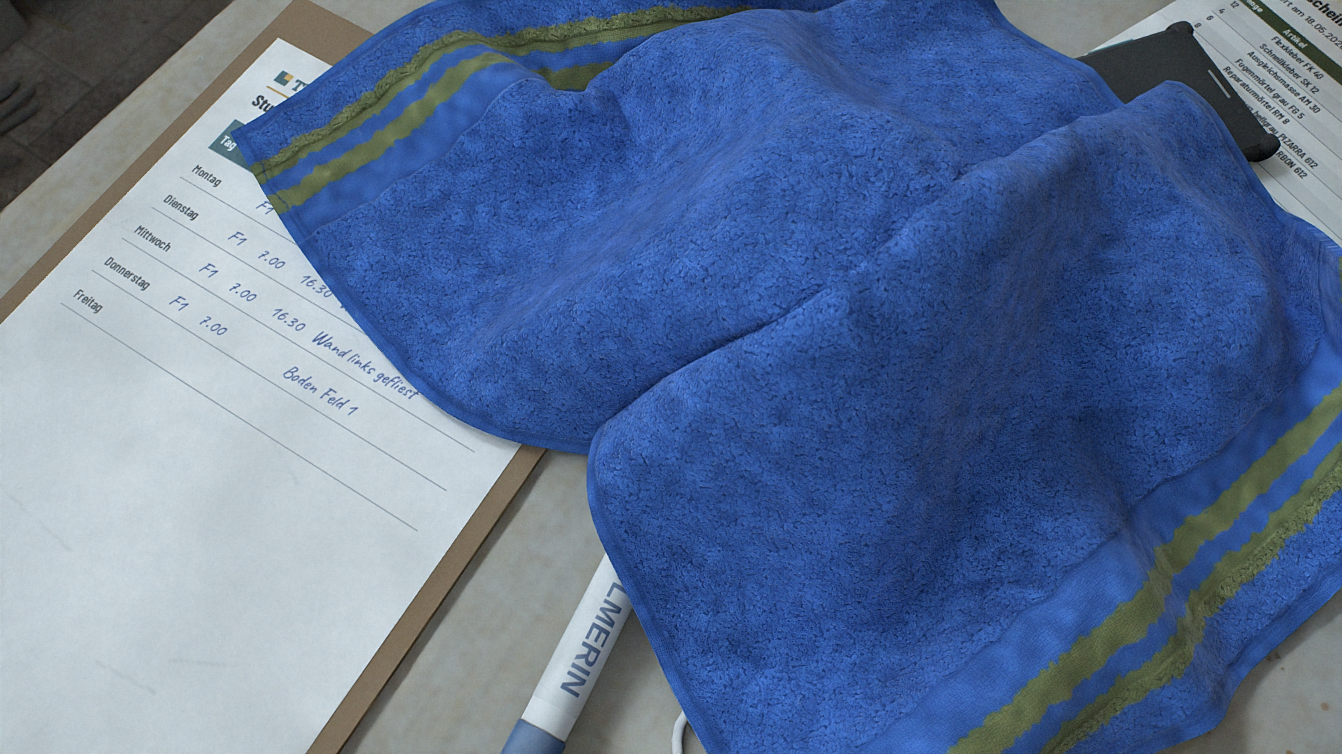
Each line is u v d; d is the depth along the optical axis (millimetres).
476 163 428
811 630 349
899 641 346
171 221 425
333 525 372
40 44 1411
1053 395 371
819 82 353
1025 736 311
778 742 332
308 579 363
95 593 361
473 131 427
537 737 328
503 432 380
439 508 374
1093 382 373
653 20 431
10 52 1405
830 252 310
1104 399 373
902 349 303
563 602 364
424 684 352
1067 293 369
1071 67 439
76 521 372
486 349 375
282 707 345
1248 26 474
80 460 382
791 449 318
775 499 330
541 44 447
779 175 321
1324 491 370
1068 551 338
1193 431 368
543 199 421
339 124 439
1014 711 311
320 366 398
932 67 445
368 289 407
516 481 379
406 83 438
